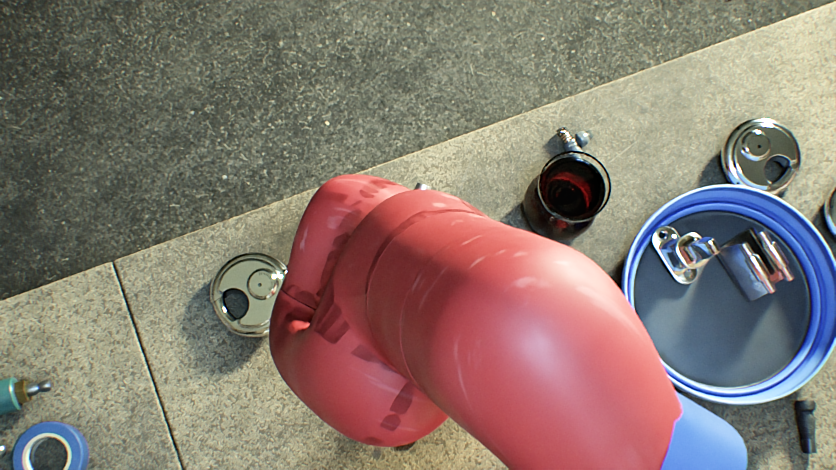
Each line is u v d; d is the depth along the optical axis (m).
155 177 1.779
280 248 0.869
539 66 1.859
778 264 0.843
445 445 0.841
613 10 1.890
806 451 0.845
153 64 1.824
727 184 0.901
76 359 0.841
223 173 1.787
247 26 1.848
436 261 0.402
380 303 0.437
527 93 1.847
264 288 0.835
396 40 1.856
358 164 1.802
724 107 0.917
